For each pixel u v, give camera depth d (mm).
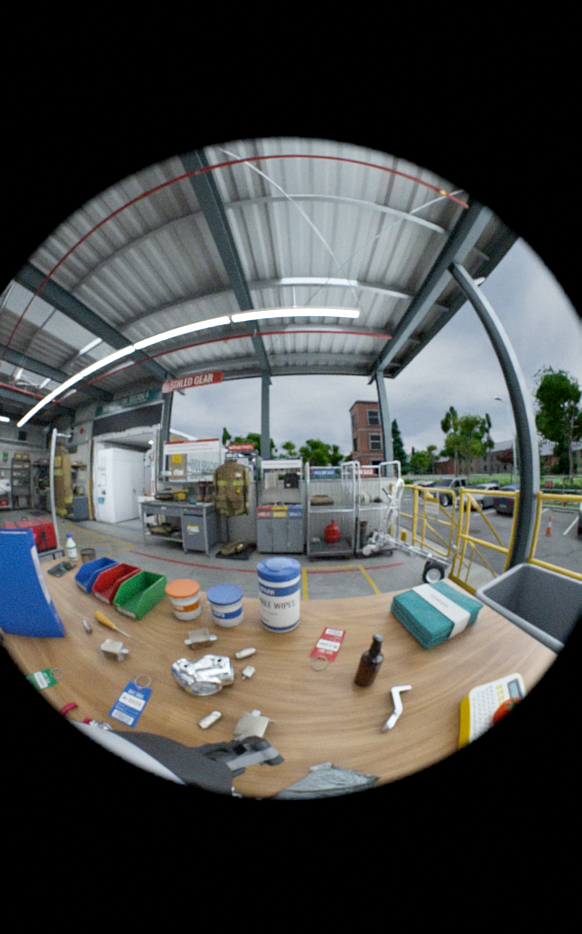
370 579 2014
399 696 154
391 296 1941
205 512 2880
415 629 314
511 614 253
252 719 136
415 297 1662
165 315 2228
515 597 434
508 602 450
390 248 1115
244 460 11740
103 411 4027
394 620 401
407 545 2011
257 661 307
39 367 1551
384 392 3521
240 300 1843
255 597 1794
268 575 420
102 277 974
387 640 330
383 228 836
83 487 3891
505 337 670
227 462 2986
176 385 2936
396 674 215
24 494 3068
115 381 3825
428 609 344
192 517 2856
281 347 3594
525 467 744
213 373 2890
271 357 3791
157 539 3390
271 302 2316
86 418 4285
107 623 286
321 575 2263
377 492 3442
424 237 734
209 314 2429
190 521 2856
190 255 1252
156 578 555
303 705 183
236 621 438
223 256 1149
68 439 4197
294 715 159
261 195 581
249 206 711
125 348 1943
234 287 1616
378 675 228
